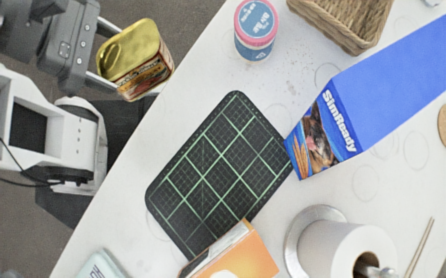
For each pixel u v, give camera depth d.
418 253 0.581
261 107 0.631
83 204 1.176
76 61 0.378
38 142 0.628
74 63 0.376
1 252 1.311
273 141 0.619
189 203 0.605
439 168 0.606
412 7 0.663
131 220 0.604
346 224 0.420
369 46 0.555
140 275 0.589
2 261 1.304
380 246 0.360
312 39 0.651
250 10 0.559
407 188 0.602
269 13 0.558
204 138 0.622
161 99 0.637
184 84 0.641
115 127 1.217
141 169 0.618
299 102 0.632
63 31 0.365
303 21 0.657
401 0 0.666
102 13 1.478
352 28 0.647
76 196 1.181
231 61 0.646
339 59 0.644
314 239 0.478
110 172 0.618
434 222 0.590
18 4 0.296
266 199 0.603
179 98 0.637
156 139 0.626
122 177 0.617
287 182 0.610
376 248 0.359
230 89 0.638
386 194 0.602
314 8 0.570
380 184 0.605
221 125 0.625
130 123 1.218
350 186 0.606
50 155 0.646
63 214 1.171
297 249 0.572
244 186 0.608
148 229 0.602
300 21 0.657
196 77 0.643
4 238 1.322
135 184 0.614
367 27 0.646
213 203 0.604
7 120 0.495
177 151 0.619
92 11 0.396
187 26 1.454
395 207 0.598
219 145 0.619
